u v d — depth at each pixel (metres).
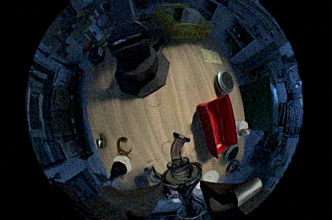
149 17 0.310
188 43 0.306
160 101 0.276
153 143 0.262
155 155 0.257
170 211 0.795
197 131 0.271
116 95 0.272
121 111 0.268
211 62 0.301
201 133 0.270
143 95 0.266
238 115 0.283
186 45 0.304
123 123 0.264
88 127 0.992
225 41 1.150
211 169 0.255
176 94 0.280
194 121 0.274
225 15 0.520
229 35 0.920
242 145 0.269
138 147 0.258
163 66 0.278
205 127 0.256
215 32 1.038
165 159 0.257
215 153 0.212
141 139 0.262
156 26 0.314
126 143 0.257
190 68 0.292
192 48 0.304
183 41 0.306
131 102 0.272
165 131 0.267
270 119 0.232
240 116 0.283
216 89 0.289
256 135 1.087
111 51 0.141
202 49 0.304
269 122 0.244
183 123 0.272
